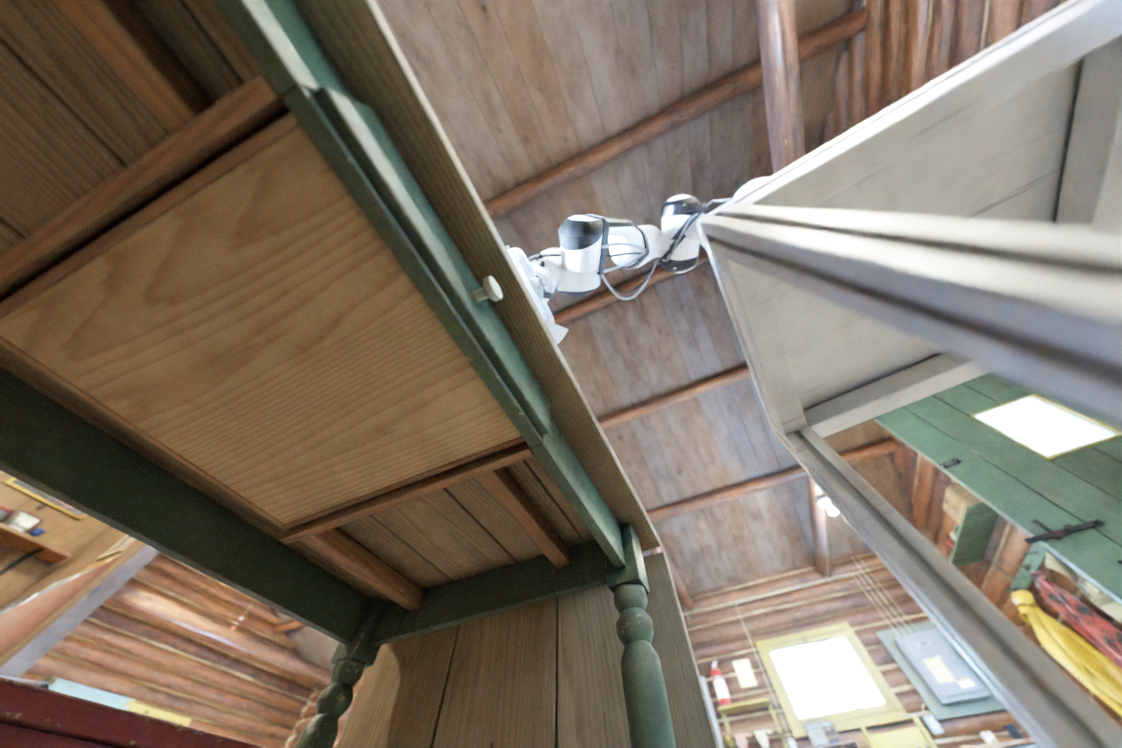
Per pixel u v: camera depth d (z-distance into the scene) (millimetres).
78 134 364
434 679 795
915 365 501
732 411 3980
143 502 580
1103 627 2225
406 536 753
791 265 255
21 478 489
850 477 428
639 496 4292
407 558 797
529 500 689
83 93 347
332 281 374
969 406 1935
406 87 355
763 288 396
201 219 337
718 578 4321
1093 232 119
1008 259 135
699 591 4378
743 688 3494
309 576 772
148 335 398
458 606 789
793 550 4137
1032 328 116
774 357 446
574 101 2431
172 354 412
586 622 757
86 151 372
